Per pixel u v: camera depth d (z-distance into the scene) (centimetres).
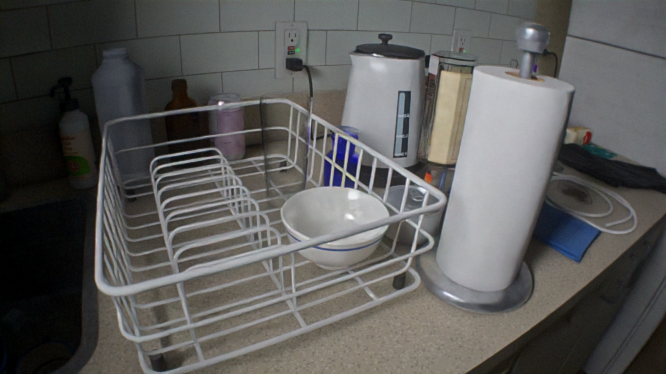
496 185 33.4
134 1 56.0
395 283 40.4
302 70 76.9
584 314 61.6
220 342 33.0
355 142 46.1
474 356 32.4
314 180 58.5
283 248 26.1
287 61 73.3
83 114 54.4
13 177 55.6
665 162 87.9
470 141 34.8
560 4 110.0
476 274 38.0
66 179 60.1
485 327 35.6
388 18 81.6
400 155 61.2
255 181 62.7
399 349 33.2
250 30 68.4
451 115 47.3
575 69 108.8
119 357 29.9
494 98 31.0
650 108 89.1
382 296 39.7
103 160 38.1
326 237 27.7
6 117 52.4
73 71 55.7
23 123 54.4
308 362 31.6
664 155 87.8
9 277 52.3
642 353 128.8
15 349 45.7
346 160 48.9
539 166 31.7
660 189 67.2
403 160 61.8
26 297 54.9
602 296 62.7
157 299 37.1
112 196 38.8
